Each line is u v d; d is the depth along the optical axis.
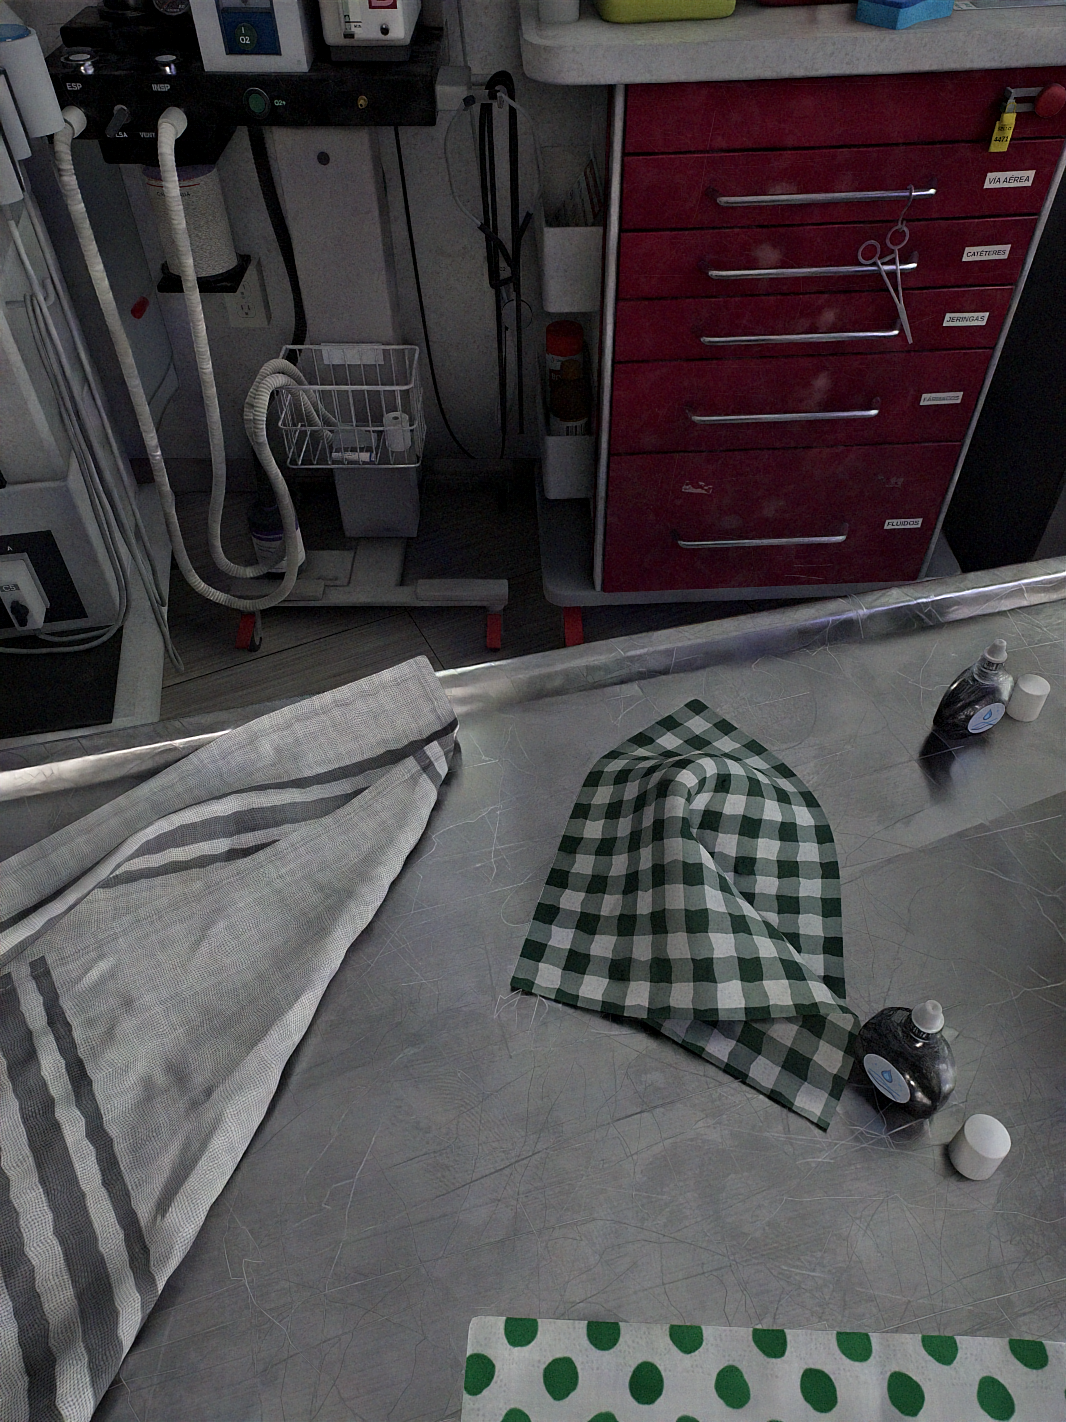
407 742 0.544
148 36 1.389
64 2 1.654
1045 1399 0.341
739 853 0.490
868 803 0.516
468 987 0.445
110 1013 0.435
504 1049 0.425
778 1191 0.386
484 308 1.991
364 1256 0.372
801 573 1.761
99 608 1.650
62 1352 0.347
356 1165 0.394
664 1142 0.399
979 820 0.507
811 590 1.788
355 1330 0.356
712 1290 0.363
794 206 1.331
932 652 0.594
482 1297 0.362
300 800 0.514
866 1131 0.402
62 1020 0.433
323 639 1.937
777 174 1.302
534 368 2.078
